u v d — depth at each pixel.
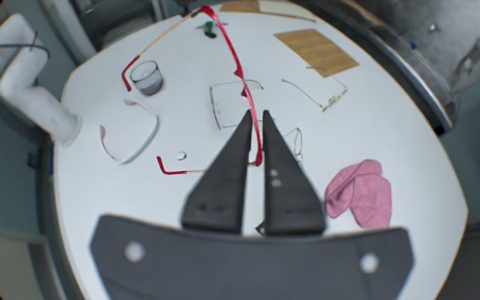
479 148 0.429
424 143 0.411
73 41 0.722
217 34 0.543
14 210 0.432
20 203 0.545
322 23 0.667
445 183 0.349
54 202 0.925
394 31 0.761
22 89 0.126
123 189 0.306
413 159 0.379
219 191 0.070
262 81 0.444
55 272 0.620
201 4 1.220
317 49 0.538
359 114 0.425
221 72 0.452
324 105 0.425
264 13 0.649
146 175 0.323
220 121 0.385
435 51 0.550
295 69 0.477
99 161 0.325
